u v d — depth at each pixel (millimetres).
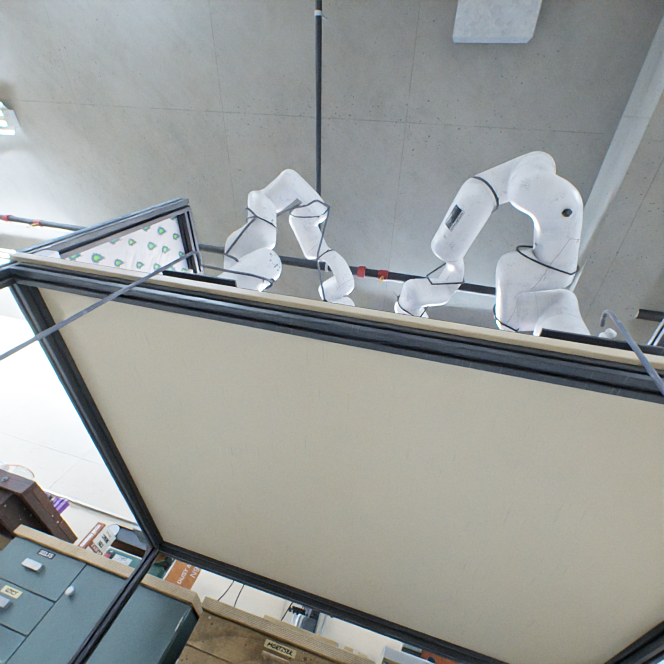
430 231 2390
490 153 2062
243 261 922
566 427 639
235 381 828
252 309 655
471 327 602
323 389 761
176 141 2555
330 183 2407
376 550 1057
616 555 779
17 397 3236
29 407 3141
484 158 2083
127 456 1189
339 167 2336
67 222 3256
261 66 2154
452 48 1864
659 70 1542
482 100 1943
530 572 900
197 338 787
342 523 1030
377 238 2518
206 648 1379
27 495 1861
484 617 1089
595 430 625
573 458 671
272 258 979
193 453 1057
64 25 2348
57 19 2340
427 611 1174
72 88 2563
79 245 945
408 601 1175
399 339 594
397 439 779
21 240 3553
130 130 2609
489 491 784
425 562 1016
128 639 1394
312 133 2273
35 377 3465
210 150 2520
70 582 1547
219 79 2258
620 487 676
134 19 2212
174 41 2215
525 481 738
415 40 1888
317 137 2138
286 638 1394
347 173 2342
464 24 1634
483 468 752
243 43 2117
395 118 2102
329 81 2096
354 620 1297
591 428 625
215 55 2192
